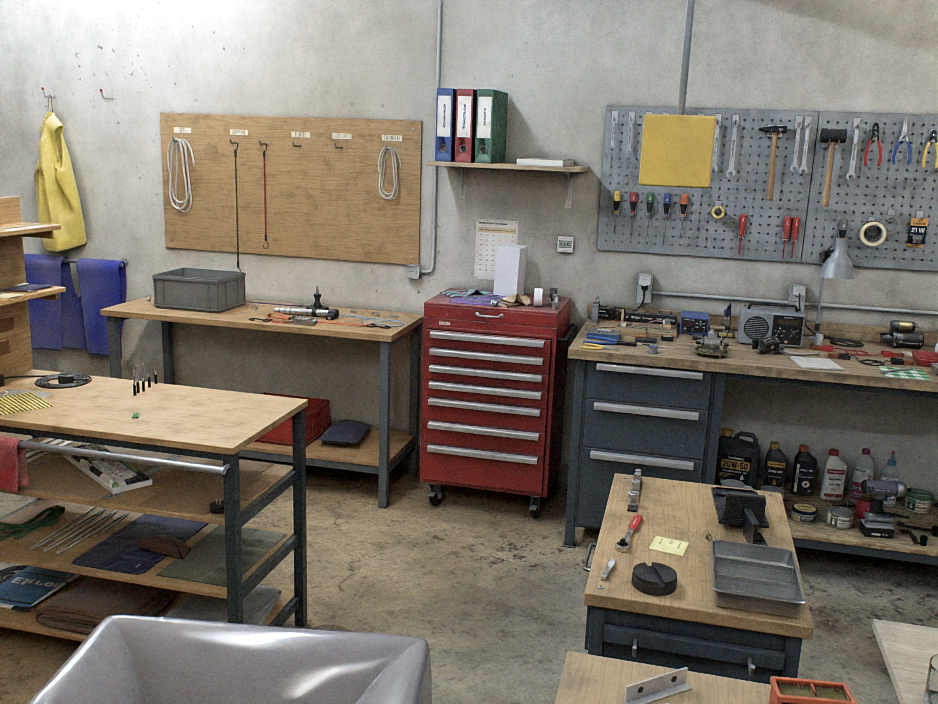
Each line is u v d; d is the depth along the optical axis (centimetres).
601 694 143.1
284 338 472.6
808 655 312.3
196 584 273.3
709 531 210.2
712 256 408.9
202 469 252.8
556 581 358.3
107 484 280.9
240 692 173.5
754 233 402.2
